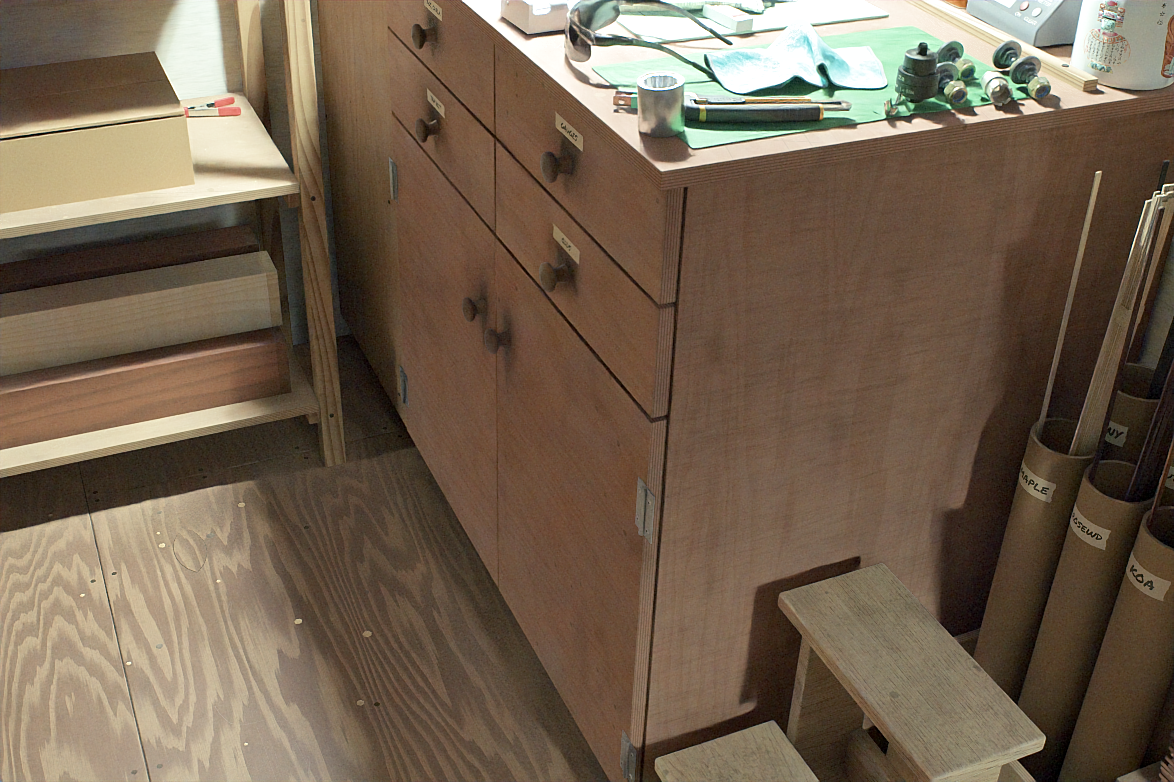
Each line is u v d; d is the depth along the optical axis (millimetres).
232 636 1953
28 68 2069
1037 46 1440
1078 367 1539
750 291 1282
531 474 1697
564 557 1643
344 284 2503
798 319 1325
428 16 1710
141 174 1960
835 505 1490
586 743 1803
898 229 1318
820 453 1437
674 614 1475
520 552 1808
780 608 1466
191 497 2220
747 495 1425
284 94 2361
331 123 2340
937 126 1255
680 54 1400
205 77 2290
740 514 1436
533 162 1472
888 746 1708
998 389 1502
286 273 2541
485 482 1895
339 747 1785
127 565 2075
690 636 1505
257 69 2272
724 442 1371
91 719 1812
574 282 1431
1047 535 1464
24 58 2155
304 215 2043
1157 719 1421
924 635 1411
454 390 1947
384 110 2002
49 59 2171
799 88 1322
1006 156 1326
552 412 1578
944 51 1359
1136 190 1427
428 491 2251
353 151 2232
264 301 2201
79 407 2111
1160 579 1304
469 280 1774
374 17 1952
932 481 1537
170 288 2126
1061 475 1421
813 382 1378
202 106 2216
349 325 2534
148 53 2134
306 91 1945
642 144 1200
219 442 2351
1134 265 1302
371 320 2357
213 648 1931
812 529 1495
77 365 2118
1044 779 1561
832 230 1284
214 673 1890
